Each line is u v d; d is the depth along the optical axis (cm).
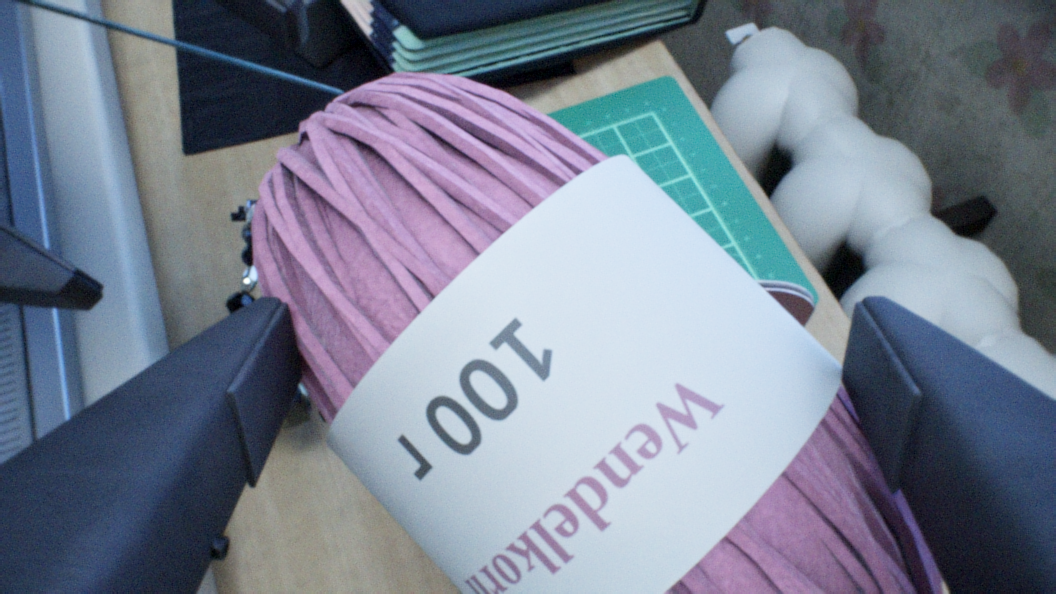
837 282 67.2
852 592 13.6
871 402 13.6
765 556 12.8
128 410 11.8
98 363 38.4
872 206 53.5
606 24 50.4
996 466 10.4
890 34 62.5
